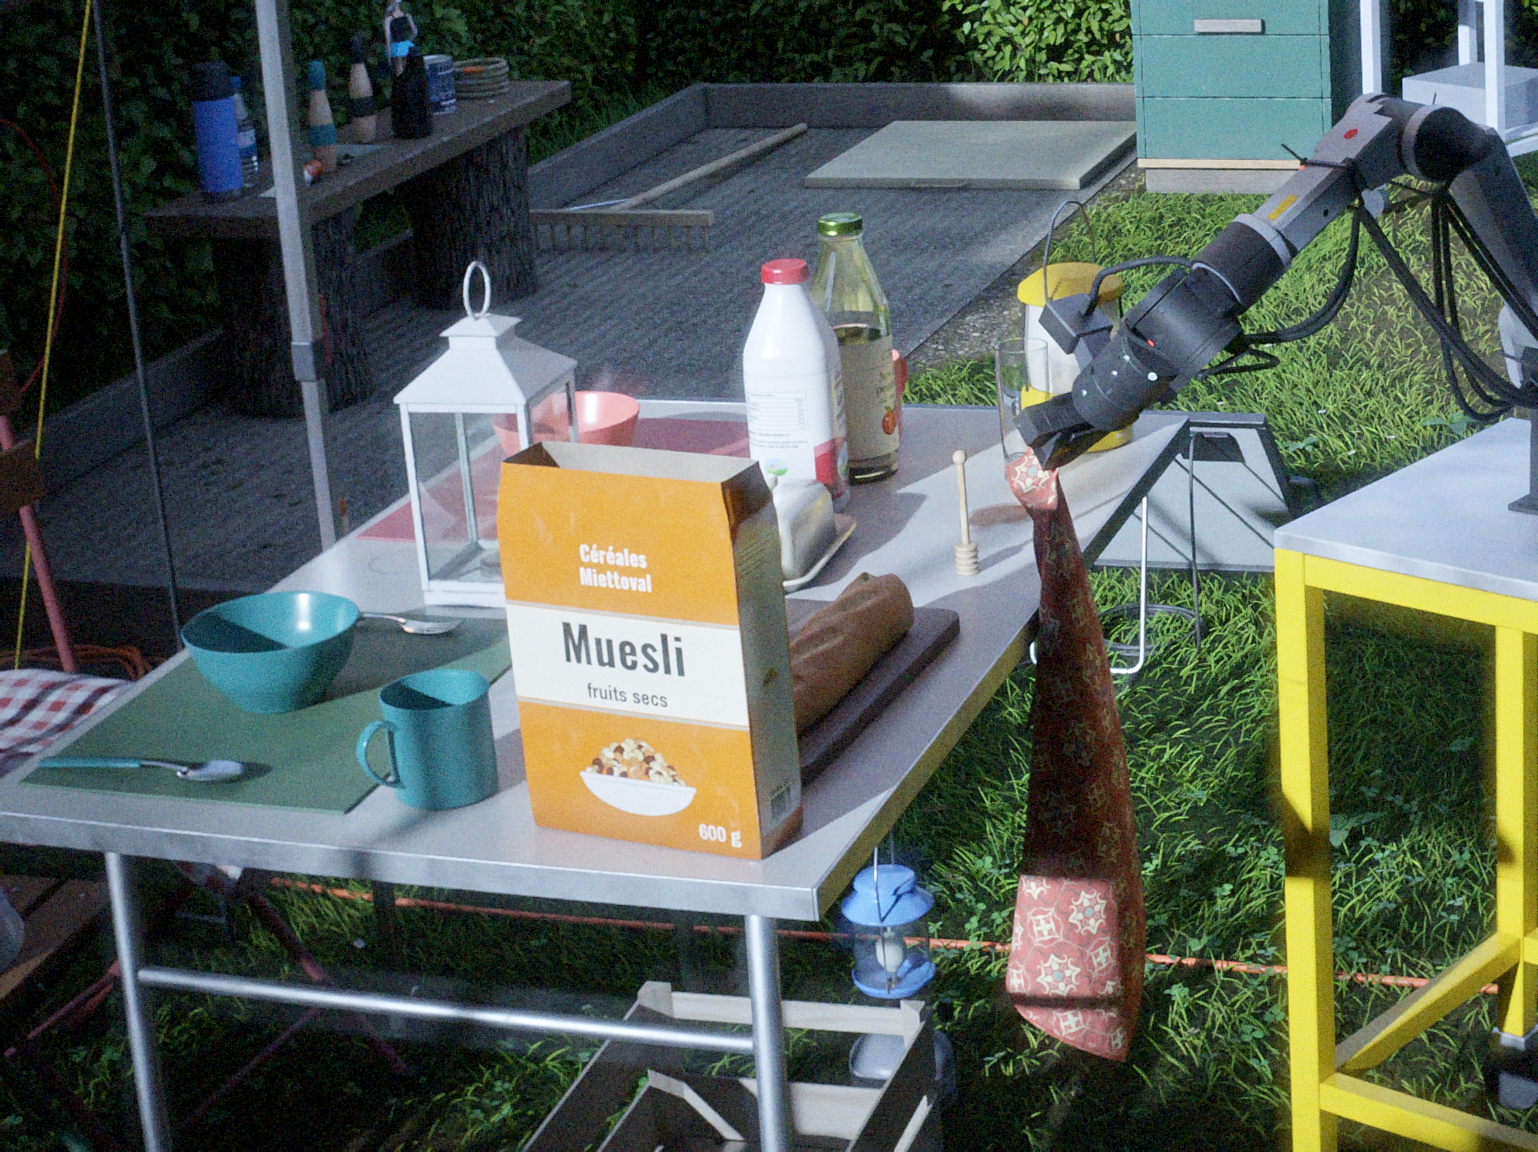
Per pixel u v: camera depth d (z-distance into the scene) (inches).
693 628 79.28
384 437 217.26
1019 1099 122.28
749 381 107.33
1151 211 278.28
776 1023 83.95
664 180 300.43
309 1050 127.37
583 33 327.17
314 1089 123.97
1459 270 251.57
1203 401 216.49
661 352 236.94
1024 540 105.63
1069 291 113.38
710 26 337.04
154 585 173.26
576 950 136.58
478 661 95.64
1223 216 274.71
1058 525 97.90
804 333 106.85
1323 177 92.98
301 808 84.60
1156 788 152.47
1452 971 114.67
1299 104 278.79
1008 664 95.85
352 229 225.03
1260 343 93.40
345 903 141.81
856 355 110.99
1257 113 279.94
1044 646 98.36
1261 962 133.44
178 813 84.63
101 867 145.32
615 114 320.86
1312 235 92.89
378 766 87.46
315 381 120.12
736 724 79.66
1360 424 211.49
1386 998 129.61
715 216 283.41
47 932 98.68
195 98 216.43
